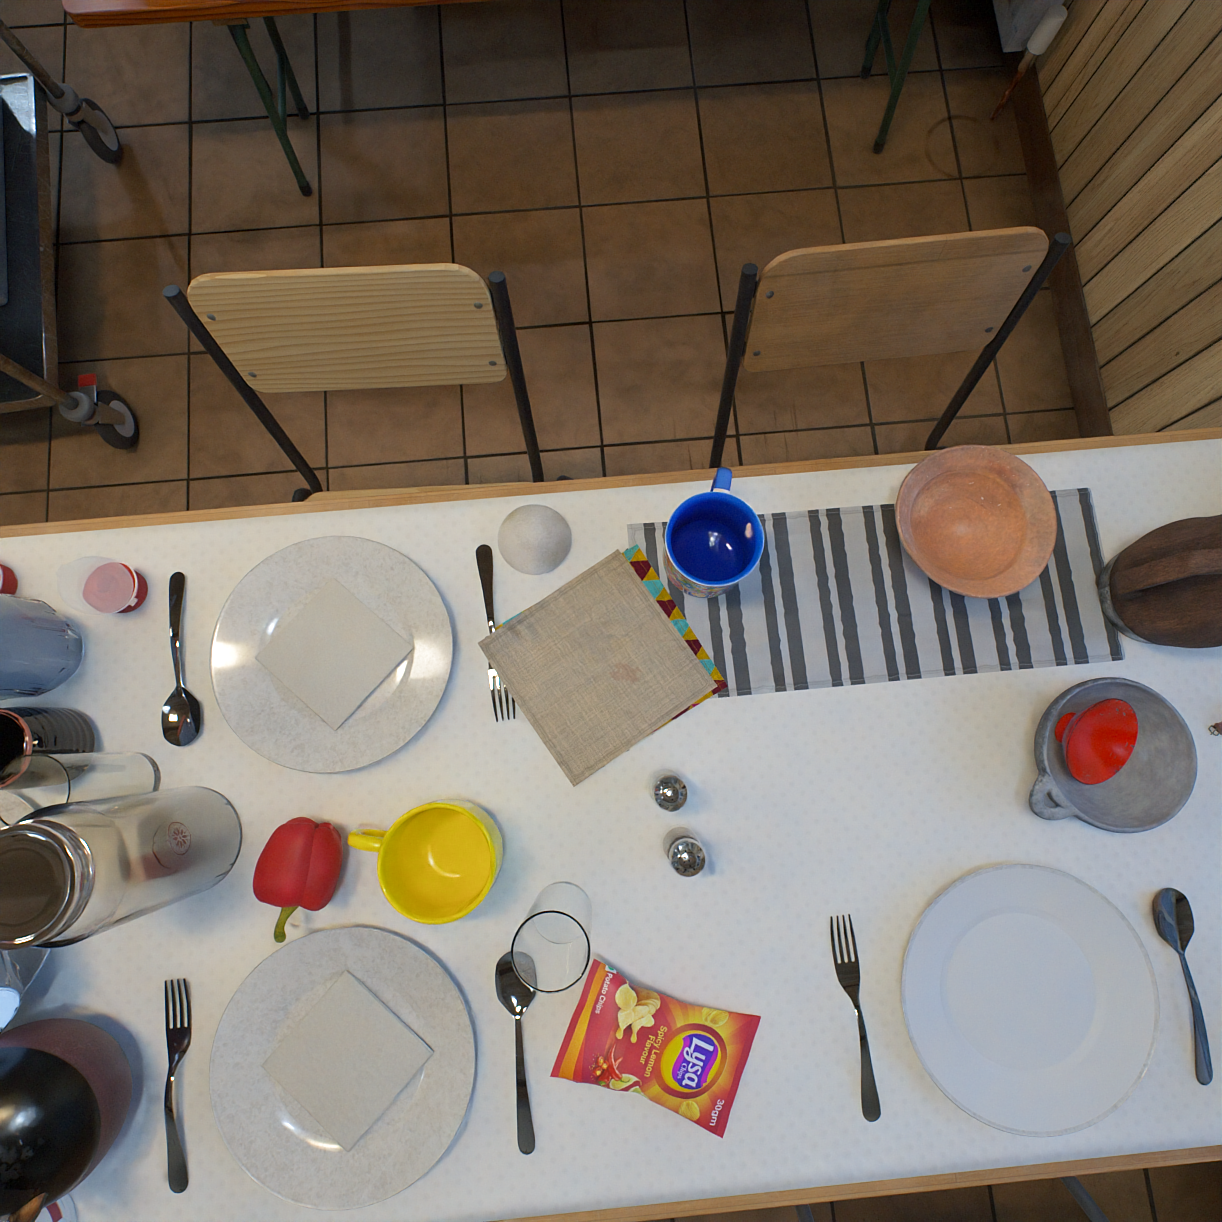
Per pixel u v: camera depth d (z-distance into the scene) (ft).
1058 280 5.218
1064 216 5.095
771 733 2.385
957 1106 2.209
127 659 2.405
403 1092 2.183
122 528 2.477
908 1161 2.183
